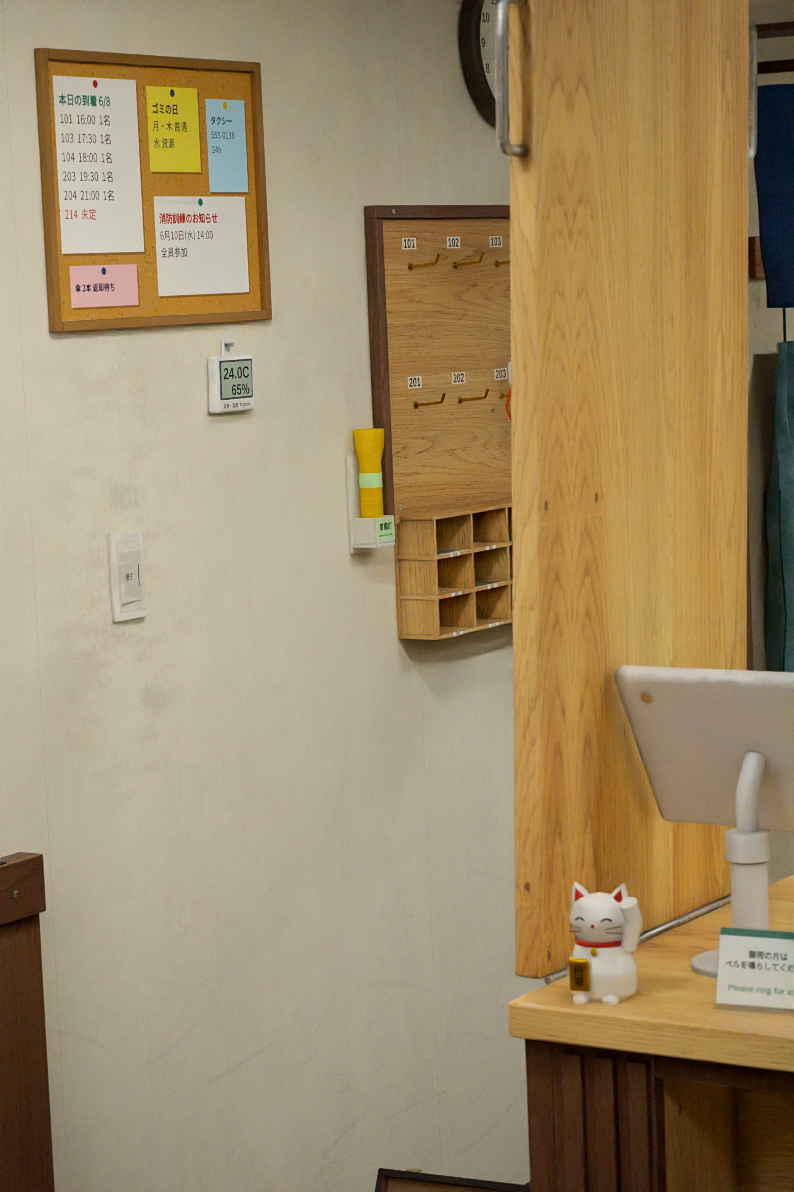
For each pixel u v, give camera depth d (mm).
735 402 3087
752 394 5534
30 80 3754
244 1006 4200
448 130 4604
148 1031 4012
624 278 2865
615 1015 2685
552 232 2742
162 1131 4044
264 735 4225
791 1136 2824
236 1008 4184
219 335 4110
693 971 2836
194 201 4047
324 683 4351
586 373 2813
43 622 3803
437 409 4571
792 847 5733
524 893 2807
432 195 4569
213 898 4131
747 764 2834
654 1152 2713
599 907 2722
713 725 2844
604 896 2733
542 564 2763
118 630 3935
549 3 2712
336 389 4359
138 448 3961
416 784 4573
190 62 4015
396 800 4525
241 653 4173
